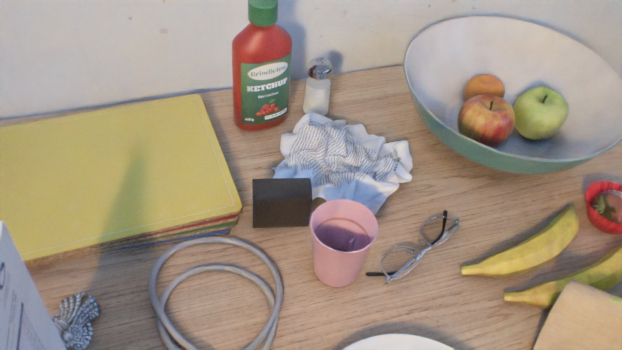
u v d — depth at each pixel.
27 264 0.632
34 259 0.621
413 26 0.927
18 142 0.728
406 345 0.593
